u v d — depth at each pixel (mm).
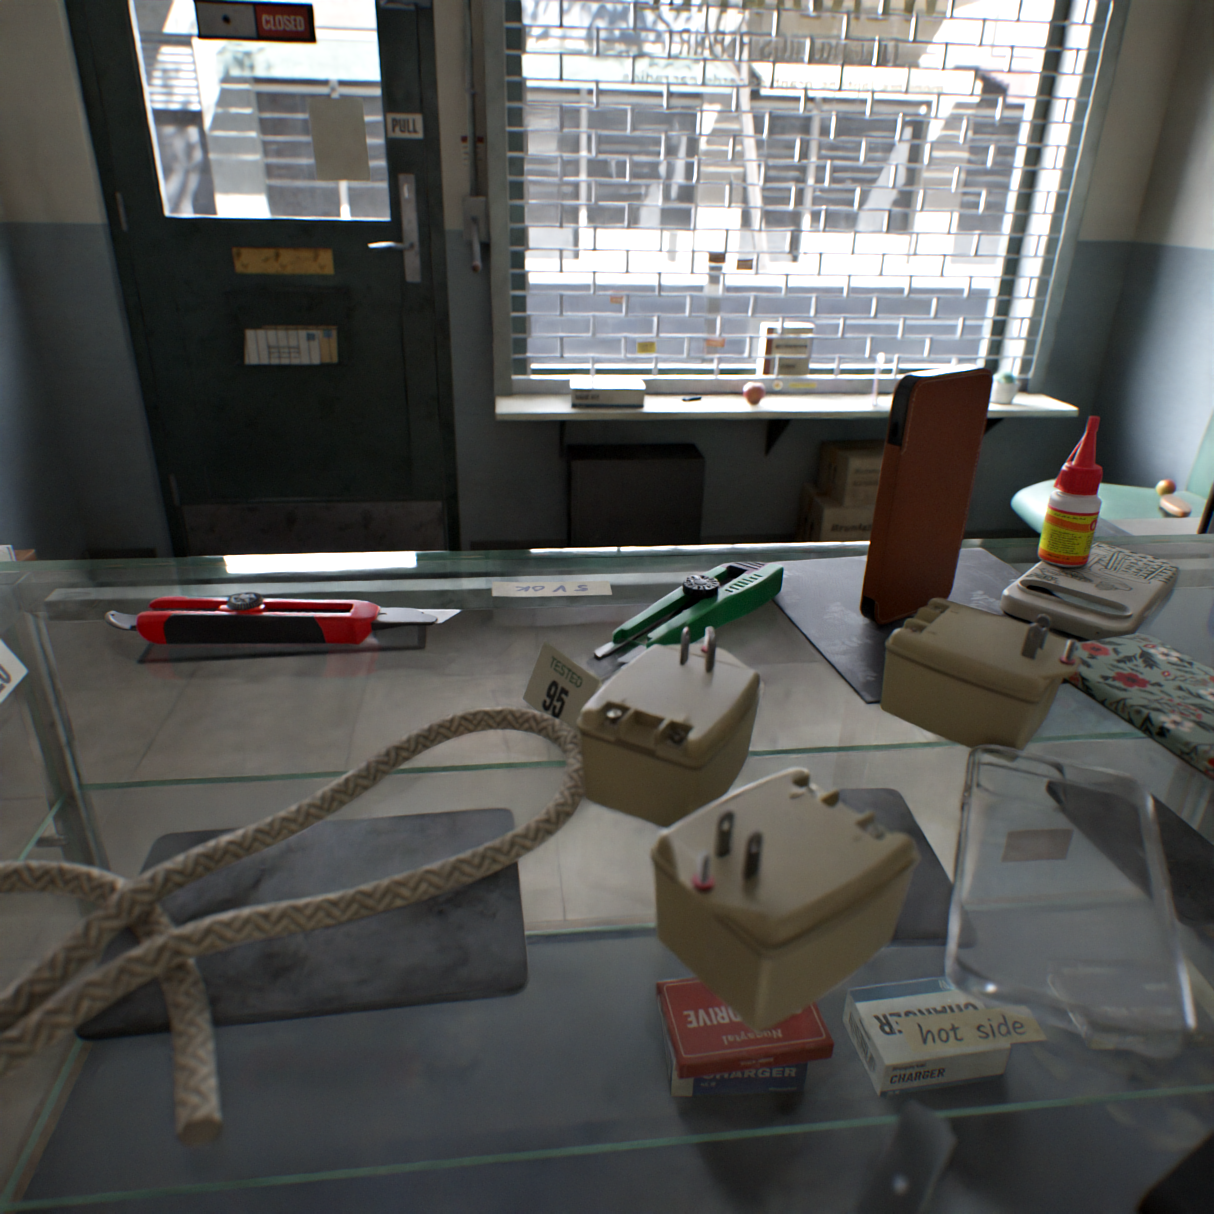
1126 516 2167
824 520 2936
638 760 371
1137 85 2743
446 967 526
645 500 2880
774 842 304
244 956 530
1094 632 543
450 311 2788
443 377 2913
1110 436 3076
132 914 312
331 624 516
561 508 3101
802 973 287
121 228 2629
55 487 2782
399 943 542
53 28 2375
